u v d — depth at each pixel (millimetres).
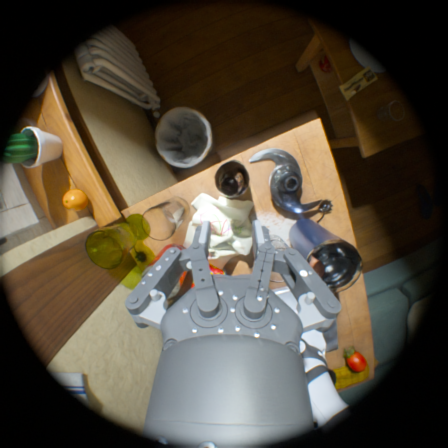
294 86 1061
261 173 442
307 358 395
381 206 1217
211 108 1138
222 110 1136
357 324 545
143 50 1058
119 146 683
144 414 347
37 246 302
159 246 519
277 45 999
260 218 473
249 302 109
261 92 1088
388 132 699
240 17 962
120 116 768
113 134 672
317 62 889
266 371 67
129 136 784
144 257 523
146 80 883
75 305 328
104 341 353
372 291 1090
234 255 485
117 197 569
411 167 1120
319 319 113
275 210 464
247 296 113
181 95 1128
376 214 1236
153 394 72
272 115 1121
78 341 304
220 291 125
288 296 512
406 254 1298
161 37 1028
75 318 317
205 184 460
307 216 462
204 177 455
